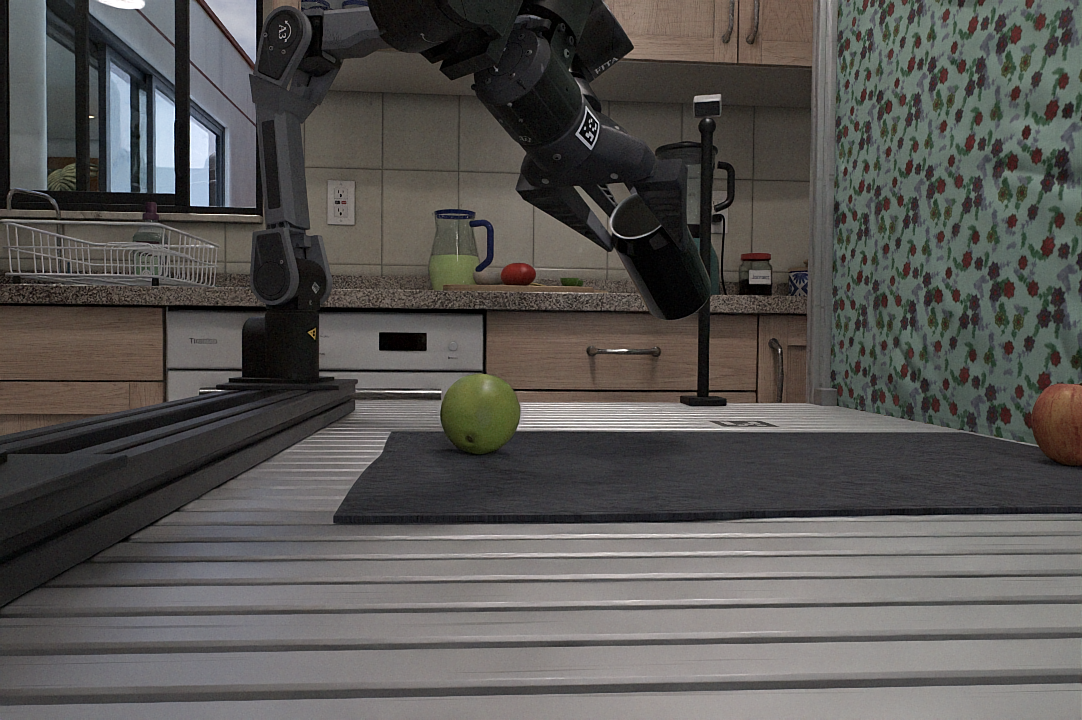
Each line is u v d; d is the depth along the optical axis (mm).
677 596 323
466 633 280
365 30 919
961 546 407
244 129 6402
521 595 322
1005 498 512
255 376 972
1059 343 787
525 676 245
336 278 2095
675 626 289
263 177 966
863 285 1196
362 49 948
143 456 422
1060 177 787
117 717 216
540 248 2155
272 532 421
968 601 326
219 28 5761
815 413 1143
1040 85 817
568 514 452
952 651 268
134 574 345
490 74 527
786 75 1939
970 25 936
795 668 253
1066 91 780
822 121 1294
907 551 398
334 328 1526
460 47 519
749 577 355
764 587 336
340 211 2099
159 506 443
